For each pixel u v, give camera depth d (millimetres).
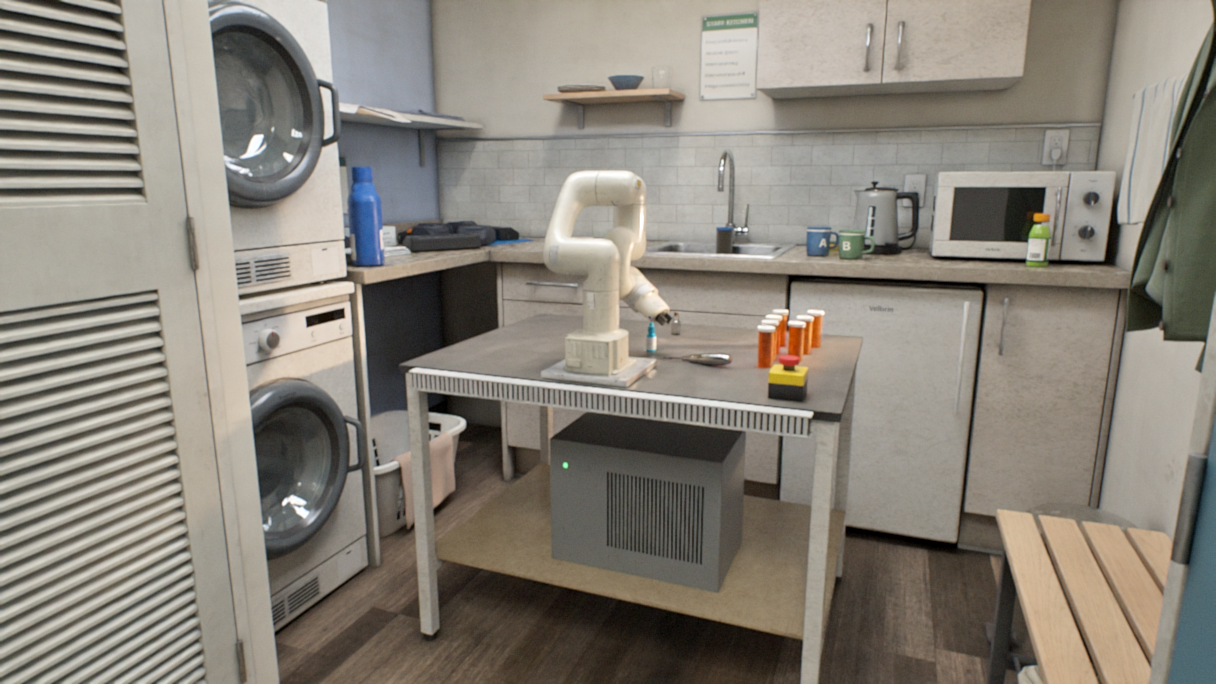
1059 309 2065
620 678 1736
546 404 1563
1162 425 1696
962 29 2235
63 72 1051
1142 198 1685
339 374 2039
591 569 1782
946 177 2238
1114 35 2360
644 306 1755
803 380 1425
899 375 2255
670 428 1837
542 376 1603
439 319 3488
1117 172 2207
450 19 3217
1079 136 2449
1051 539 1468
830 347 1902
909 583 2144
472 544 1905
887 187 2475
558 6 3027
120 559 1186
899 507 2332
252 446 1420
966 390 2193
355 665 1784
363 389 2123
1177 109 1281
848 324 2282
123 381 1169
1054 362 2095
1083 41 2401
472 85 3239
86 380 1129
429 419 2842
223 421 1348
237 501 1396
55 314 1066
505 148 3231
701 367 1699
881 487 2341
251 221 1722
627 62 2966
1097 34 2384
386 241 2742
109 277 1132
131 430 1187
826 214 2791
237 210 1683
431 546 1836
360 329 2088
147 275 1190
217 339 1328
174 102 1214
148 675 1255
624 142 3028
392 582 2153
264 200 1700
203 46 1257
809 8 2380
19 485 1038
